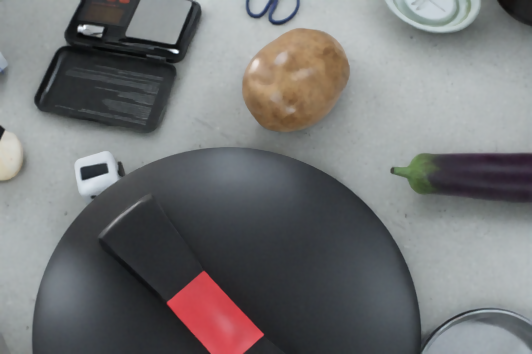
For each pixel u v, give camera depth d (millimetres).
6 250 502
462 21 557
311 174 476
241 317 400
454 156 480
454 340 456
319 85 489
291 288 429
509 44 566
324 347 414
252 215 454
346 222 457
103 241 422
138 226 425
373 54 564
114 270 441
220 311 402
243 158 482
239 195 462
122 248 419
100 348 419
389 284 439
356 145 529
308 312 423
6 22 596
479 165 473
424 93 546
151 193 469
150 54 557
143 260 417
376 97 546
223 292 407
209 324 399
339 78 501
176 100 551
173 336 416
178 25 561
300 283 431
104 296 434
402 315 431
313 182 472
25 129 546
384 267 444
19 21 596
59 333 430
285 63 483
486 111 538
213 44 573
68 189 522
